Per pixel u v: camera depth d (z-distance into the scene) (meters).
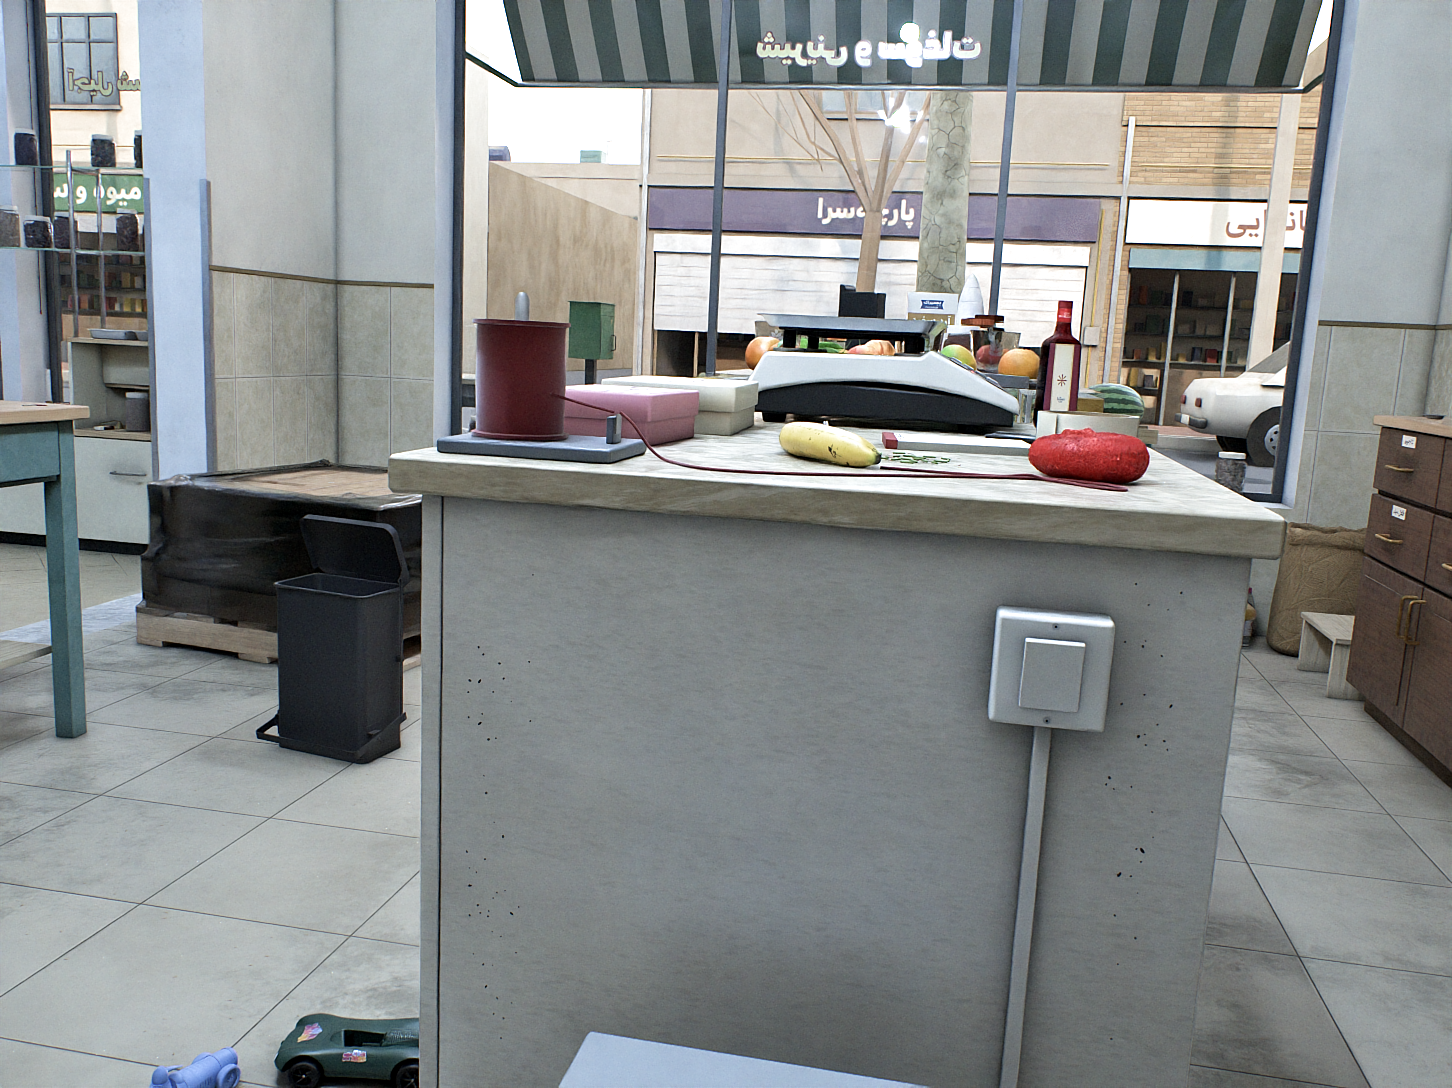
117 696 3.212
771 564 0.894
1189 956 0.878
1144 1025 0.893
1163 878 0.873
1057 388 1.639
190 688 3.312
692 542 0.904
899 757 0.898
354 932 2.025
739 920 0.945
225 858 2.279
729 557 0.900
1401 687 3.212
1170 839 0.867
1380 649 3.378
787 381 1.503
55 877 2.170
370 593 2.909
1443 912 2.301
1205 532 0.810
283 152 4.671
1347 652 3.746
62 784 2.597
